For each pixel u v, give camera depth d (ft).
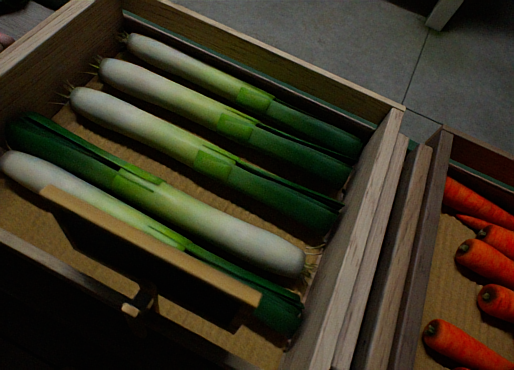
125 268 0.733
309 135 1.281
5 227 1.029
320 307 0.867
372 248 0.918
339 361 0.771
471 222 1.260
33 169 1.013
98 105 1.162
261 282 0.962
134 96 1.295
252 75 1.330
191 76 1.337
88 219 0.569
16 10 1.511
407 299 0.844
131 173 1.047
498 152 1.123
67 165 1.062
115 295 0.743
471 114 4.188
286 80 1.266
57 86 1.201
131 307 0.658
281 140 1.188
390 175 1.044
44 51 1.082
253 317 1.012
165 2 1.232
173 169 1.213
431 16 4.490
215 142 1.291
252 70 1.390
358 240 0.897
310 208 1.074
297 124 1.280
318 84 1.217
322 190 1.261
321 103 1.359
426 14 4.713
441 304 1.119
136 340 0.969
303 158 1.181
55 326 2.621
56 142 1.052
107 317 0.986
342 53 4.358
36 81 1.106
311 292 1.037
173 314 0.984
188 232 1.061
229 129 1.219
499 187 1.247
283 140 1.187
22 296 0.979
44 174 1.011
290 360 0.908
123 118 1.157
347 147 1.251
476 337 1.084
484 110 4.225
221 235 1.014
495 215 1.239
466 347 0.974
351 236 0.901
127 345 0.960
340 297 0.818
